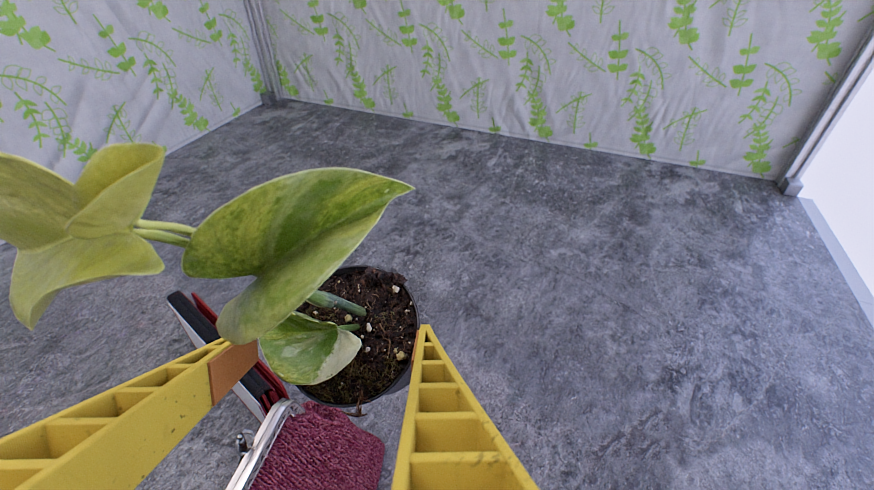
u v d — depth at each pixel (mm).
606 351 545
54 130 700
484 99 998
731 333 575
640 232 746
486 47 924
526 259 680
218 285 613
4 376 490
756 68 794
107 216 74
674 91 861
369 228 98
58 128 705
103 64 748
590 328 574
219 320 107
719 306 613
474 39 922
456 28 920
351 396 164
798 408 491
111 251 88
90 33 718
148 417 111
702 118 875
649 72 854
